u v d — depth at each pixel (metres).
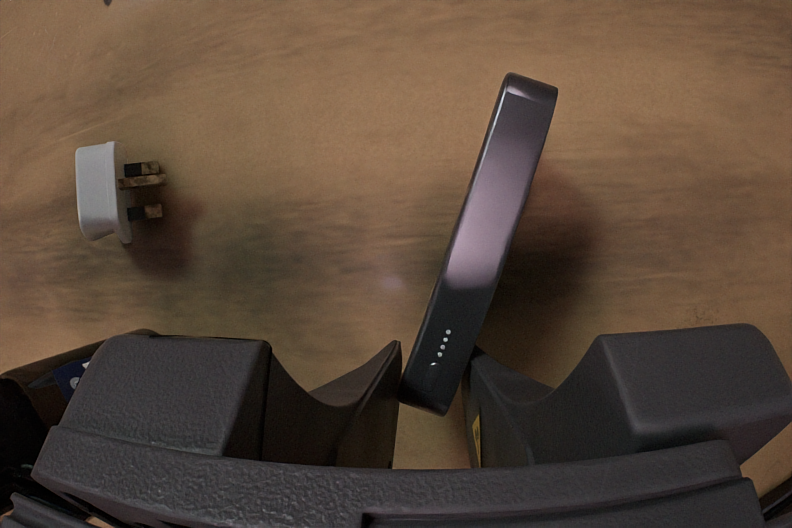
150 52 0.191
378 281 0.181
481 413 0.096
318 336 0.187
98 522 0.227
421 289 0.178
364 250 0.181
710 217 0.156
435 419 0.182
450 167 0.173
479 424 0.098
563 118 0.164
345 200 0.180
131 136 0.196
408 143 0.174
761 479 0.158
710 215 0.156
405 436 0.184
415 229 0.177
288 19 0.178
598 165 0.163
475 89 0.168
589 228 0.166
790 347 0.152
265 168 0.185
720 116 0.152
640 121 0.159
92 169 0.150
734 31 0.146
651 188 0.160
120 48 0.194
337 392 0.083
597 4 0.157
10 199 0.217
